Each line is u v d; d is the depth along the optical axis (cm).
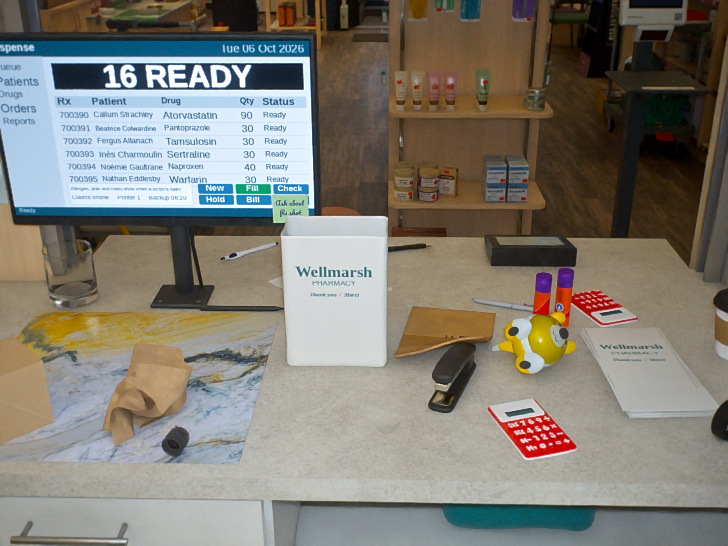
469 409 121.4
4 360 114.8
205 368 132.2
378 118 667.6
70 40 131.2
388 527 141.9
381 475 107.6
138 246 179.4
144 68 132.6
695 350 136.9
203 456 111.3
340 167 545.9
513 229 365.4
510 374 130.3
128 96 134.5
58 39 131.3
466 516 138.3
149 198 141.4
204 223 143.1
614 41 600.6
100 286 160.9
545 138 609.1
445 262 170.6
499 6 328.0
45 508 111.2
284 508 125.2
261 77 132.6
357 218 131.7
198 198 141.2
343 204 479.6
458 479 106.8
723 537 139.2
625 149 281.9
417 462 110.0
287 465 109.6
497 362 133.7
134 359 124.1
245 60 131.6
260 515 110.5
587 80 802.3
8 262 161.8
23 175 140.5
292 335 130.6
